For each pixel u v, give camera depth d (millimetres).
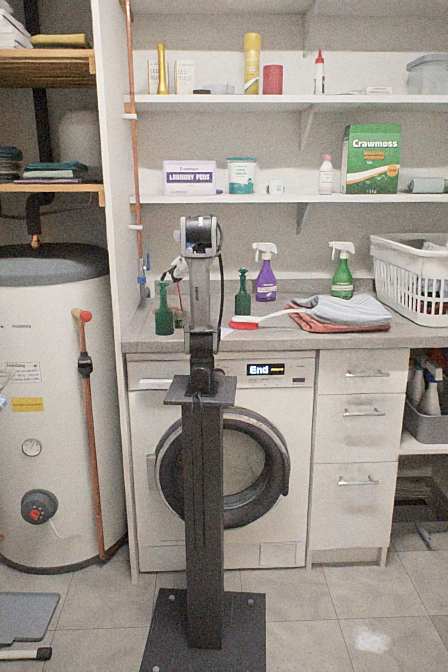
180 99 1689
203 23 1856
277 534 1824
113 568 1888
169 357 1606
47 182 1461
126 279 1683
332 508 1779
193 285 1211
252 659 1516
